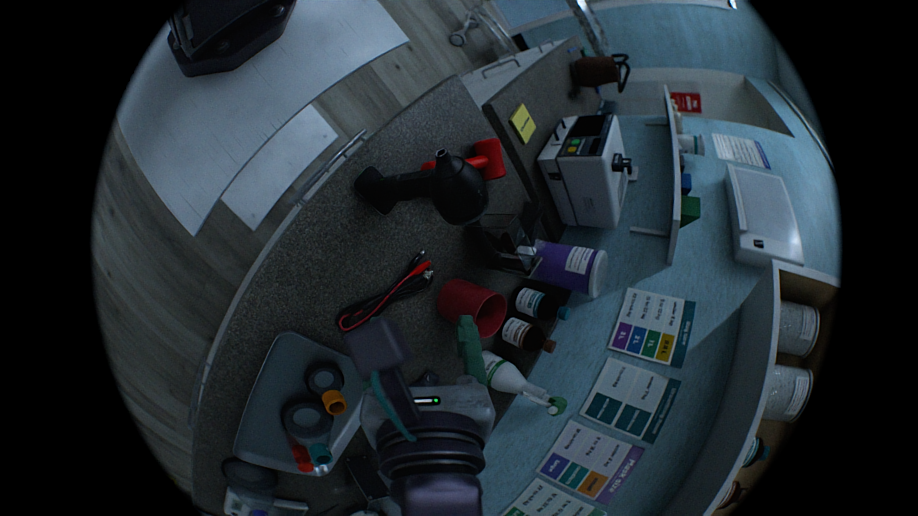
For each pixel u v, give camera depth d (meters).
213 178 0.190
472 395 0.141
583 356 0.504
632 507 0.192
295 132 0.842
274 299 0.240
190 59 0.076
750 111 0.701
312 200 0.263
